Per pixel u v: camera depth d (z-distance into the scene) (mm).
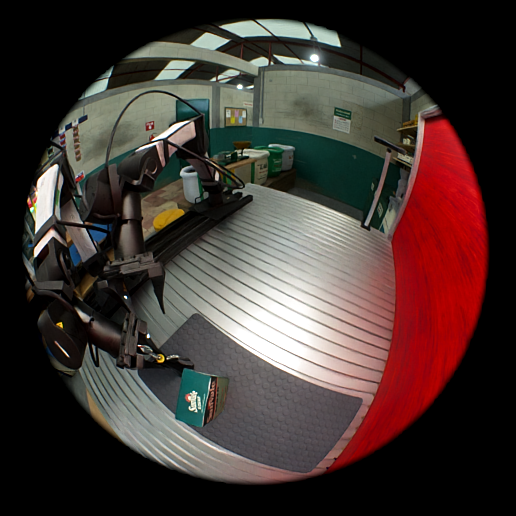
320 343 345
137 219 198
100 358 219
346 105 1491
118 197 146
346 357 306
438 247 219
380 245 630
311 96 1687
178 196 2690
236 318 397
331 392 240
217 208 711
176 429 146
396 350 252
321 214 780
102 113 845
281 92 1861
